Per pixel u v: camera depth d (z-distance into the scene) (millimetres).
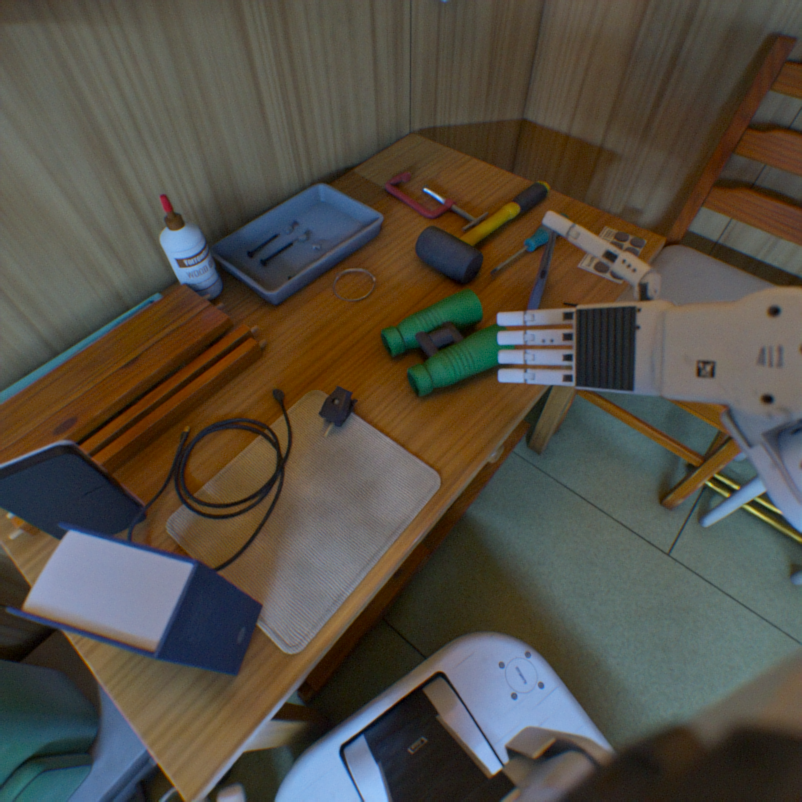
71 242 665
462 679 790
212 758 445
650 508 1340
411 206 901
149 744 452
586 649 1149
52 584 362
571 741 339
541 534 1308
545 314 481
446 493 587
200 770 440
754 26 993
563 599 1213
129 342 678
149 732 457
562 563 1263
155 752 448
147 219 731
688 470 1385
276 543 554
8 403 621
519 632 1174
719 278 1149
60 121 580
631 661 1132
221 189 801
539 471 1411
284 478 600
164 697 473
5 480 426
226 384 684
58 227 642
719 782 77
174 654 353
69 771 808
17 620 966
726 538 1288
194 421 652
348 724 762
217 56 679
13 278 633
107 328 716
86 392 631
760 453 321
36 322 686
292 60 771
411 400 664
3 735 697
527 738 418
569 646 1153
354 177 966
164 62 632
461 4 993
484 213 867
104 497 506
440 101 1112
